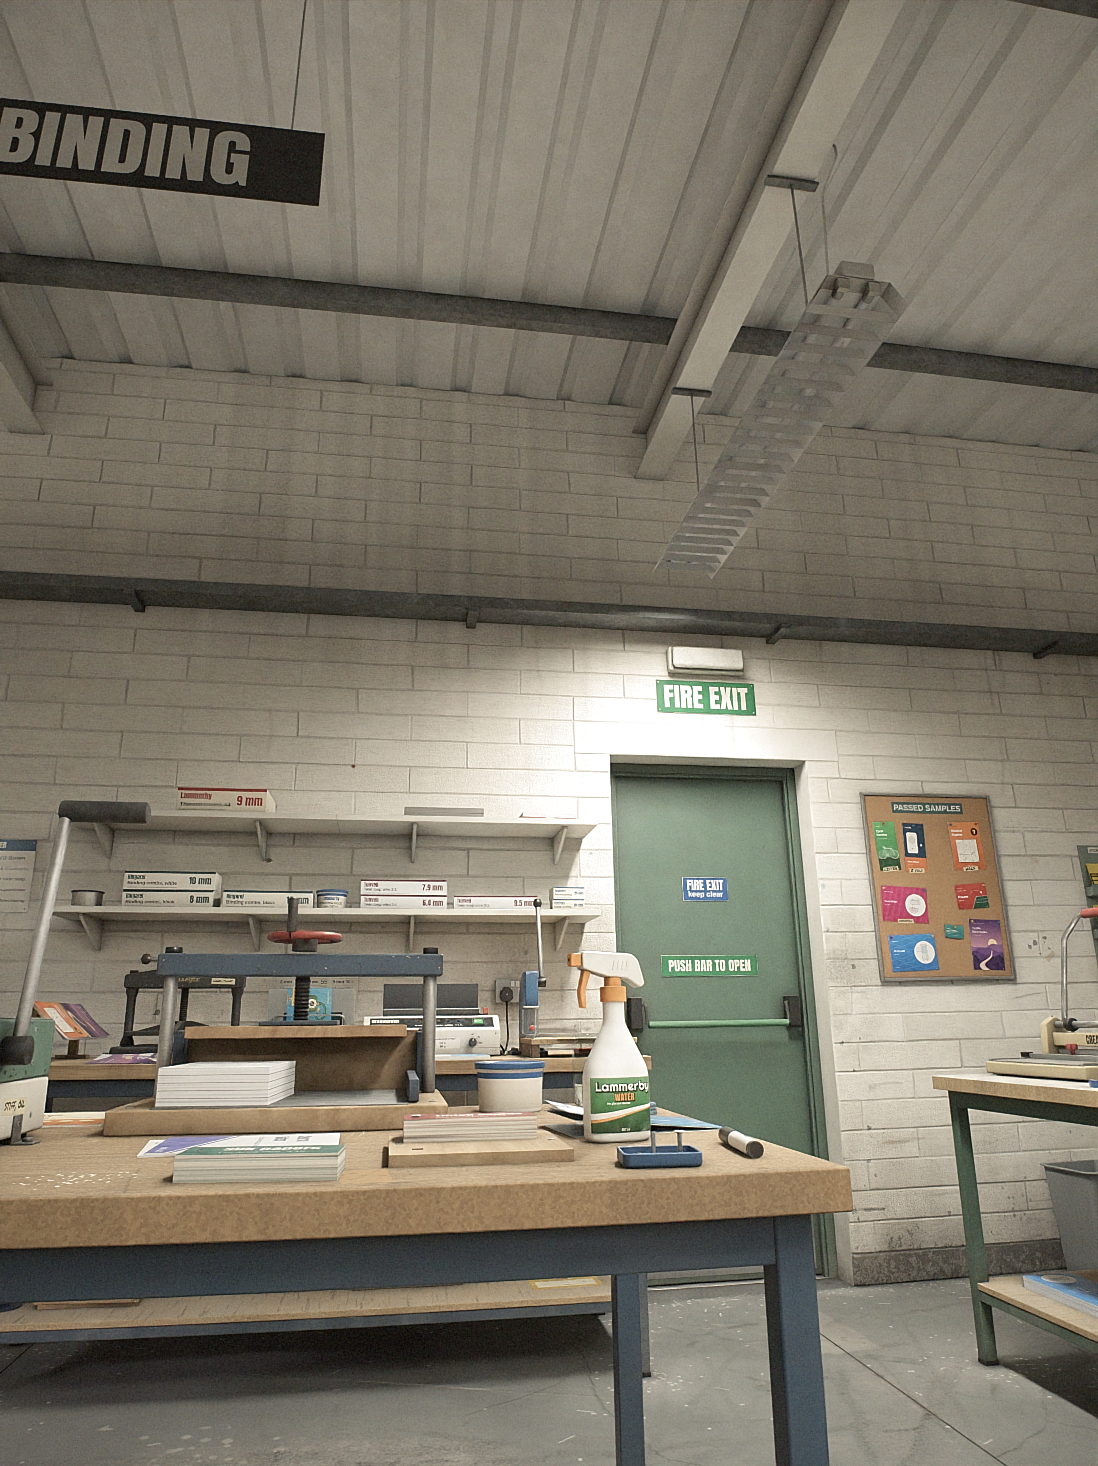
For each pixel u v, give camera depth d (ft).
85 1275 2.588
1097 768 13.987
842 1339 9.437
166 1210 2.575
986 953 12.783
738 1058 12.425
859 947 12.563
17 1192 2.608
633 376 13.962
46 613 12.117
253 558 12.803
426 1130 3.390
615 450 14.254
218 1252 2.658
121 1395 8.178
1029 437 15.398
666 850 13.108
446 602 12.459
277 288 11.816
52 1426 7.515
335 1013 10.516
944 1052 12.326
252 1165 2.804
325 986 11.324
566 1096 11.409
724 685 13.369
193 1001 11.047
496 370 13.687
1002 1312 10.131
